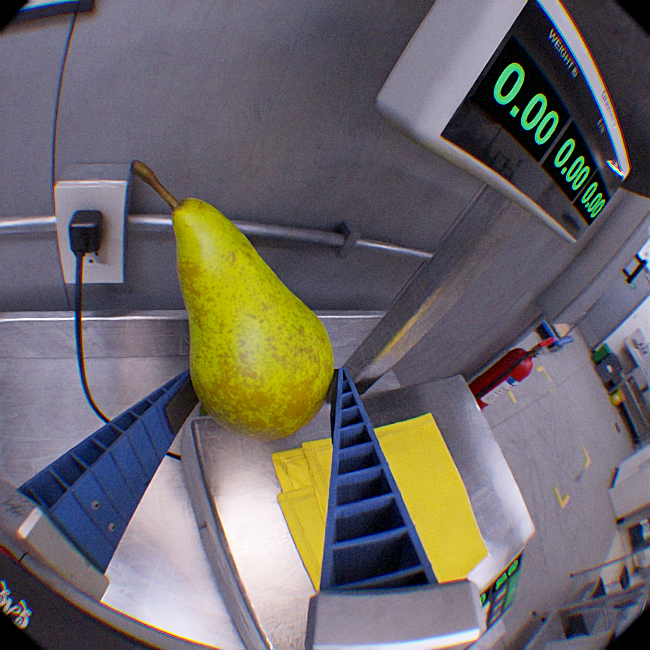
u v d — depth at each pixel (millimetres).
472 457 341
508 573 273
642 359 3451
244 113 242
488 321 900
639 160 347
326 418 301
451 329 829
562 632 722
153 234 309
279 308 103
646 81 129
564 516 1671
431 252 487
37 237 234
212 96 217
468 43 79
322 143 296
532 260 683
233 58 193
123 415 90
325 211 375
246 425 103
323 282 484
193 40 165
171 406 105
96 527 55
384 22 193
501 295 778
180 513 304
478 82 90
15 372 287
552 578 1233
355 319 532
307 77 230
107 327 340
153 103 198
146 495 299
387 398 349
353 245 401
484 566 241
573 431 2492
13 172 166
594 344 4533
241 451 245
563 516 1668
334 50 212
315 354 108
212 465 226
